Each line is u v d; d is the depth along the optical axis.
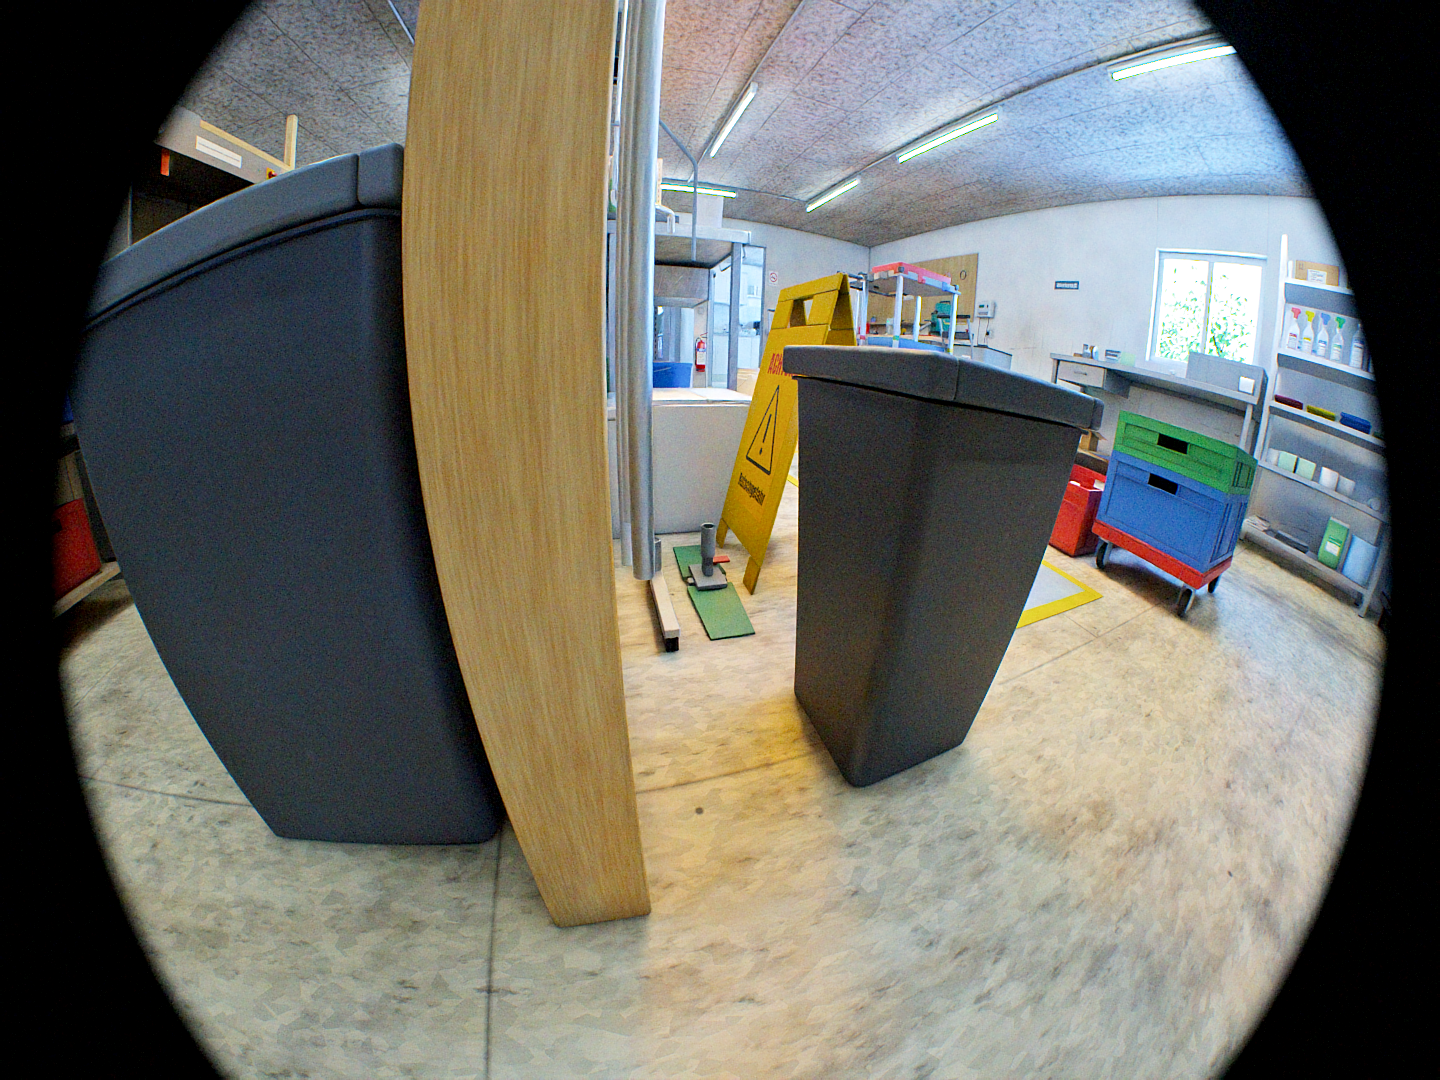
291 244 0.154
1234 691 0.545
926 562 0.359
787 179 3.901
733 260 1.516
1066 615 0.865
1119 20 0.784
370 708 0.291
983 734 0.561
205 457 0.172
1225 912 0.224
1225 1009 0.143
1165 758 0.453
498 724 0.234
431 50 0.105
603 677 0.243
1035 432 0.340
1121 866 0.332
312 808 0.308
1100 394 2.946
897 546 0.361
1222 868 0.269
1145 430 0.884
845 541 0.448
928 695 0.451
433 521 0.184
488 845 0.392
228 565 0.204
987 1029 0.234
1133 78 1.054
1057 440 0.355
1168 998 0.187
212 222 0.116
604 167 0.153
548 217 0.154
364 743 0.301
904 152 2.827
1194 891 0.265
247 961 0.184
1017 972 0.271
